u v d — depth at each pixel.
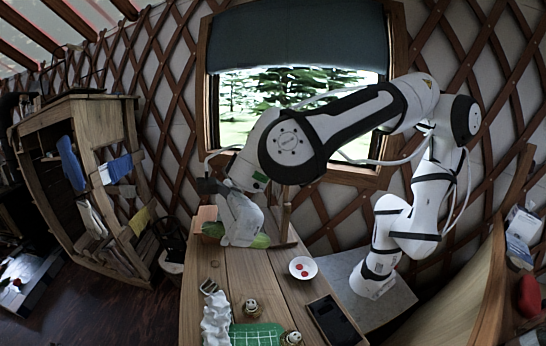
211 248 0.446
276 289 0.331
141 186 0.920
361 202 0.746
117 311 0.493
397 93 0.175
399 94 0.173
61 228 0.562
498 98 0.217
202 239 0.448
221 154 0.859
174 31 0.695
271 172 0.199
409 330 0.353
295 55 0.562
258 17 0.523
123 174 0.696
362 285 0.420
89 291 0.492
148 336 0.444
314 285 0.339
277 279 0.361
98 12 0.378
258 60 0.620
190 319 0.220
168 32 0.696
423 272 0.657
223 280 0.343
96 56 0.661
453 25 0.244
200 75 0.744
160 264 0.790
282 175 0.191
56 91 0.577
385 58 0.427
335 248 0.915
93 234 0.439
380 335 0.529
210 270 0.367
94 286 0.555
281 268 0.397
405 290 0.383
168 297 0.774
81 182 0.370
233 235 0.253
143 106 0.917
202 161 0.943
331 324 0.224
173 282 0.825
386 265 0.355
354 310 0.365
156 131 0.985
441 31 0.298
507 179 0.260
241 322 0.238
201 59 0.707
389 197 0.411
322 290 0.323
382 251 0.371
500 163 0.274
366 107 0.178
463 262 0.460
